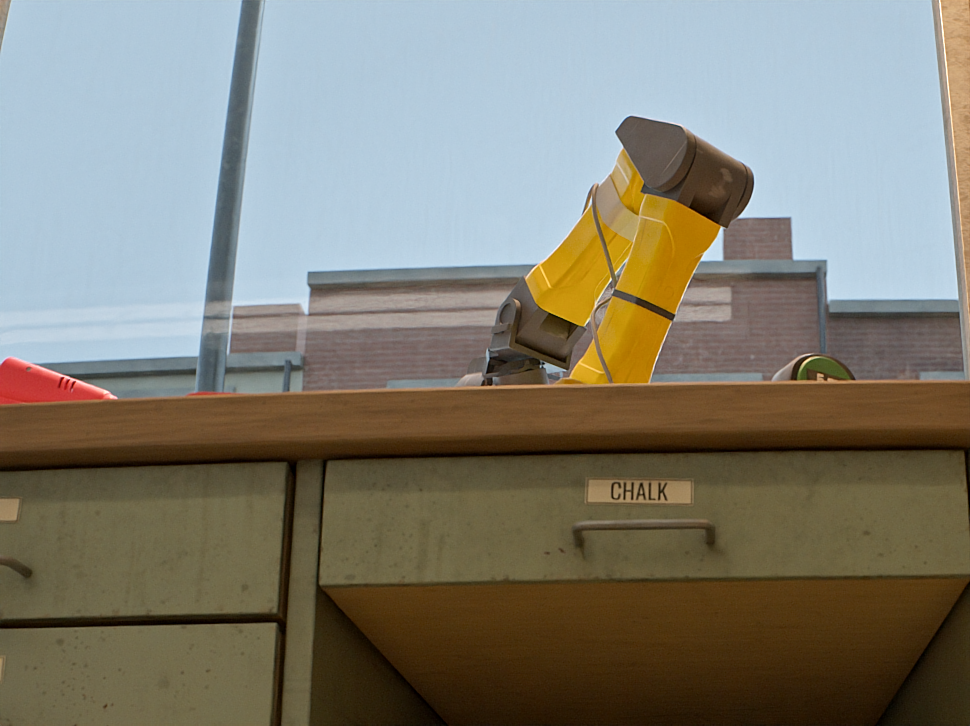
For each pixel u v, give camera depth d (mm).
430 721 1272
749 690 1205
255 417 882
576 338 1338
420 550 883
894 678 1165
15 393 1016
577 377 1221
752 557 880
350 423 880
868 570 877
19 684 865
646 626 991
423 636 1009
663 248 1172
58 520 891
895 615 970
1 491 896
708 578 878
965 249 1700
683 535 884
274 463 898
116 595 878
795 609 952
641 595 914
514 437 881
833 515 886
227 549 885
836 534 883
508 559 881
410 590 894
